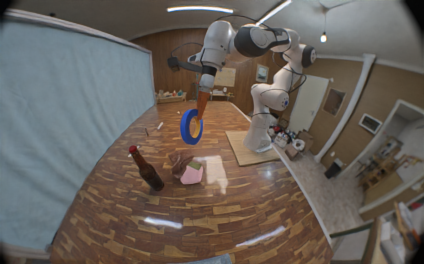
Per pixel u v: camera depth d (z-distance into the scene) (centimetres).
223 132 71.4
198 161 47.9
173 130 71.3
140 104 96.4
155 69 184.1
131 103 78.2
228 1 49.7
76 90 17.3
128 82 65.6
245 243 16.8
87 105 27.2
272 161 47.5
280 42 14.4
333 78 74.1
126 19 49.4
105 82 37.7
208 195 33.1
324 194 70.7
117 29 61.1
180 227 21.7
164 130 71.0
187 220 24.2
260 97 39.7
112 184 28.4
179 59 178.7
